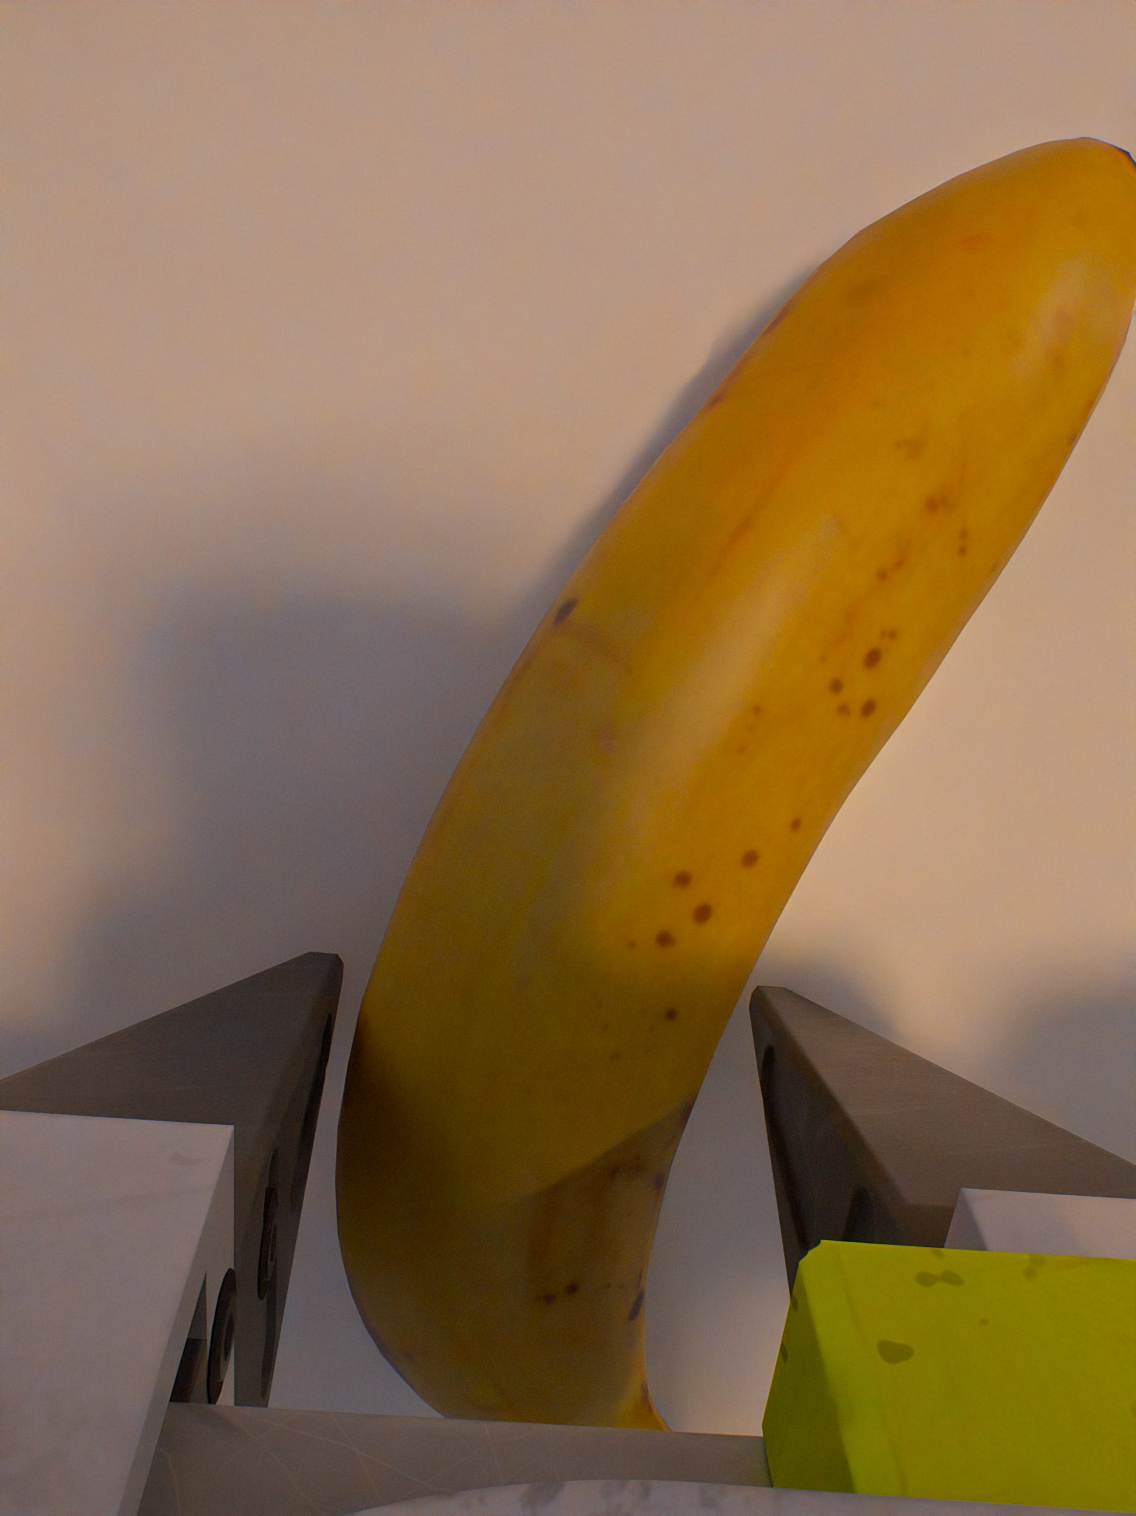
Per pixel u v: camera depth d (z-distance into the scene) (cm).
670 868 12.0
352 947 15.8
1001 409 11.9
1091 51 15.1
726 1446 7.0
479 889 12.3
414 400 15.4
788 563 11.8
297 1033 12.1
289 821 15.7
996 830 15.6
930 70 15.1
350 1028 15.9
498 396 15.4
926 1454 5.5
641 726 11.8
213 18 15.2
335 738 15.7
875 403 11.8
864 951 15.7
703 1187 15.9
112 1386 6.5
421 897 12.8
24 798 15.8
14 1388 6.4
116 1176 7.8
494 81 15.2
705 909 12.2
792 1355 6.6
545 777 12.1
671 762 11.8
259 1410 6.9
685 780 11.8
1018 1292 6.4
